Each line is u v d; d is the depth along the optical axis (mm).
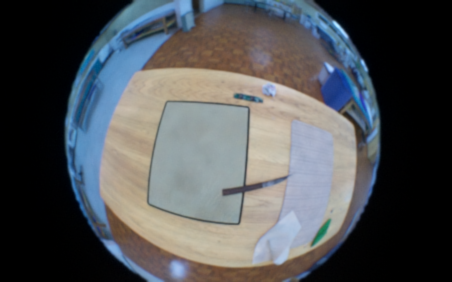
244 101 460
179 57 1627
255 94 474
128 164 383
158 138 414
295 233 277
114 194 333
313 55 1880
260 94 474
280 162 392
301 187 357
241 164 388
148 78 517
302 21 3150
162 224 319
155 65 1602
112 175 361
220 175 378
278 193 359
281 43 1859
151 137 419
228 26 2036
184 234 313
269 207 345
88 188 845
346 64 2047
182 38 1866
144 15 1410
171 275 566
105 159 382
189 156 395
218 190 363
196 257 276
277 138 418
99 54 1276
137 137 419
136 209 327
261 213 340
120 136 420
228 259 276
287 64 1606
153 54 1736
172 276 555
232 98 466
